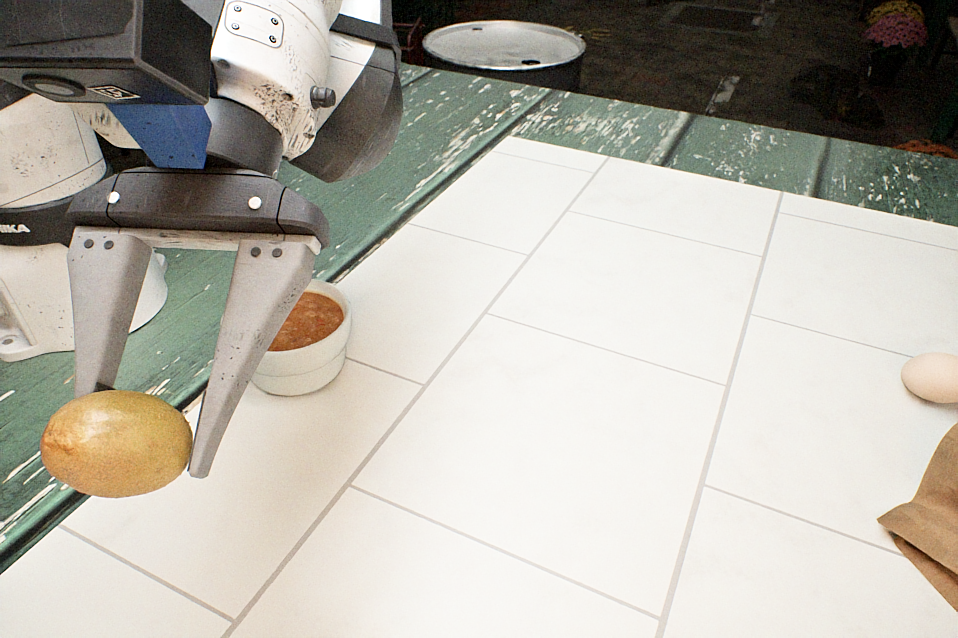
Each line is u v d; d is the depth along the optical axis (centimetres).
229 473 51.3
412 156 97.3
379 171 93.2
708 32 478.7
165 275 72.3
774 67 417.5
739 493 50.6
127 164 294.3
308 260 30.7
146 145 29.0
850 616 43.1
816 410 57.7
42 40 22.0
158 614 42.4
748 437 55.1
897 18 383.7
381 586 44.2
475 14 508.2
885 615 43.1
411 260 75.3
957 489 47.8
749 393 59.2
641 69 410.2
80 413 25.0
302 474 51.4
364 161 47.1
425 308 68.3
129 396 26.6
